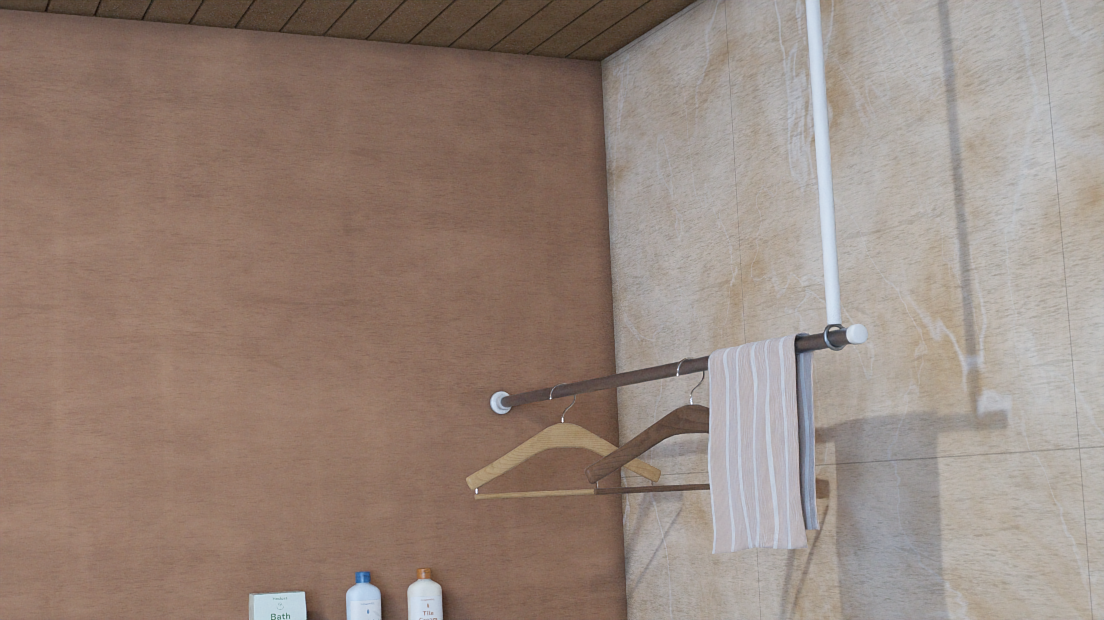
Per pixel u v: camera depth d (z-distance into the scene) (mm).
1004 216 2300
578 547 3413
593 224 3539
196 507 3066
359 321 3266
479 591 3299
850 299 2666
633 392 3430
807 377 2301
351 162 3306
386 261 3310
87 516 2973
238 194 3189
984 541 2331
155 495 3034
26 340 2968
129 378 3043
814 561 2757
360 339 3261
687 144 3215
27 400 2954
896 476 2538
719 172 3090
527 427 3399
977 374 2352
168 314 3094
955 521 2395
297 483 3161
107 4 3037
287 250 3219
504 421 3378
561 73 3556
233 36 3230
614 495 3468
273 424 3156
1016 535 2264
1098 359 2115
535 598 3352
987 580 2322
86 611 2948
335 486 3194
